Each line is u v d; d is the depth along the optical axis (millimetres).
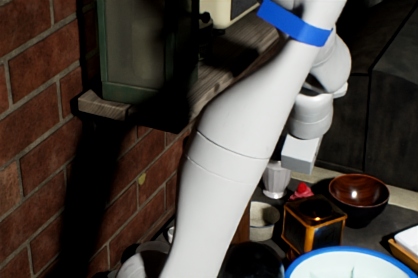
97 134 1234
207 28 1206
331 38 947
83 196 1317
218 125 831
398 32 1764
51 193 1227
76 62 1192
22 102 1100
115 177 1399
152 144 1494
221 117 829
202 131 847
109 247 1464
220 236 885
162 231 1594
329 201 1455
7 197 1126
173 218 1685
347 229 1565
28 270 1231
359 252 1398
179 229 881
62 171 1240
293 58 784
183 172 872
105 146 1335
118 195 1438
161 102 1114
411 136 1604
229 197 857
